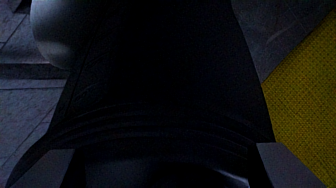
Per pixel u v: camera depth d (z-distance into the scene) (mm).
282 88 601
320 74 579
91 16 711
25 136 1079
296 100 594
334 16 565
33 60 882
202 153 146
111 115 158
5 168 1147
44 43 641
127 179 148
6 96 924
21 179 127
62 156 140
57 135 161
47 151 158
